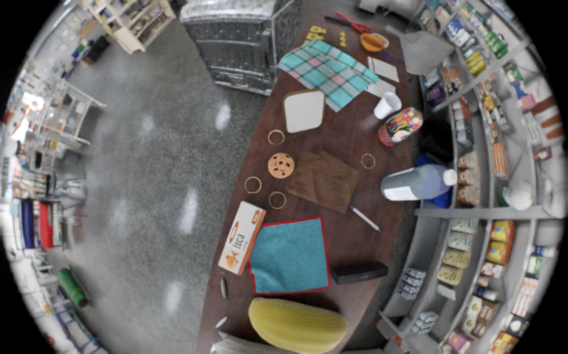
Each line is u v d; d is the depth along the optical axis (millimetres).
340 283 365
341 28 571
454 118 941
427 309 730
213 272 432
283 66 526
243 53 980
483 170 769
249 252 404
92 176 1414
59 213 1317
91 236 1289
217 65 1174
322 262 433
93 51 1596
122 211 1349
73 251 1224
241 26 718
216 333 396
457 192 846
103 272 1218
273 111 499
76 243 1254
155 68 1626
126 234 1313
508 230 304
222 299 419
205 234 1326
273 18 622
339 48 545
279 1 568
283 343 293
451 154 1110
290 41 1030
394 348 901
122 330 1061
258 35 776
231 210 458
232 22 690
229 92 1514
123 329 1069
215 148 1431
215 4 573
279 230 448
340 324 329
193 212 1352
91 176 1414
